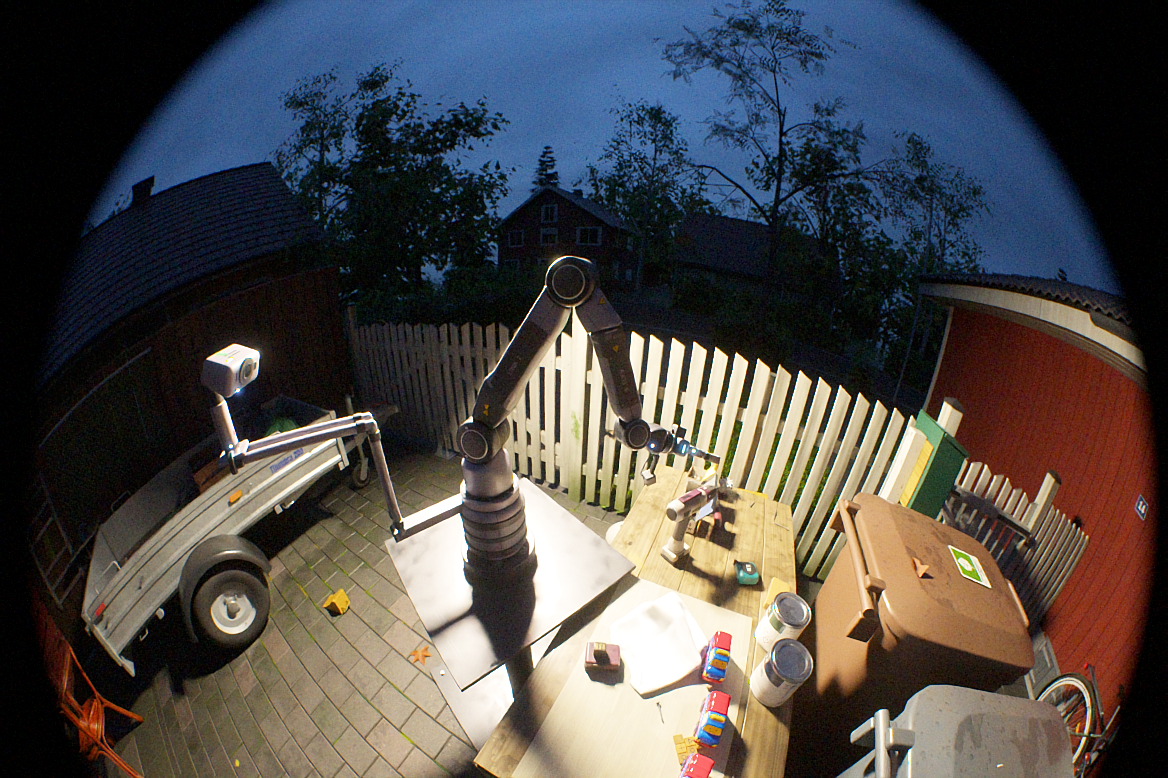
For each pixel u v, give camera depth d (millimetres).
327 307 2417
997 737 194
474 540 787
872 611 543
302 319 2217
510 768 522
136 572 572
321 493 2356
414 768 1013
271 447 400
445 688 1308
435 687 1316
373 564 1840
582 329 1805
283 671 1171
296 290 2036
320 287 2256
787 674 570
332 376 2754
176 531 826
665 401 1810
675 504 858
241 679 1039
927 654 452
